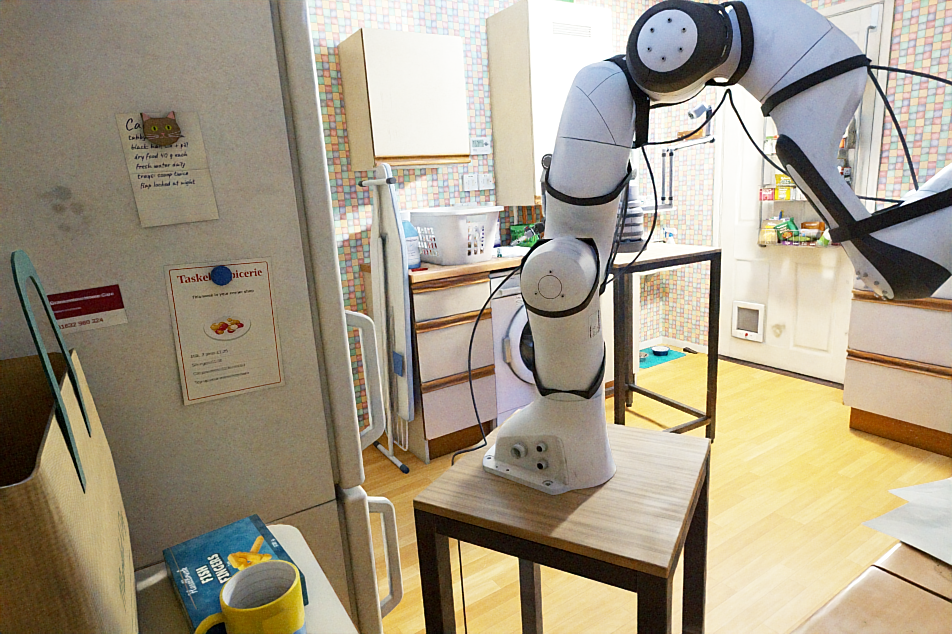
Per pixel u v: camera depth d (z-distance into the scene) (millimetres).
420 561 902
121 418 802
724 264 3703
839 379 3214
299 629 613
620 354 2263
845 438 2600
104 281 765
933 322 2302
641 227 2487
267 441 920
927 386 2359
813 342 3305
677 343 4131
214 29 788
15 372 657
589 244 846
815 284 3238
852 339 2576
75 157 727
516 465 934
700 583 1047
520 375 2790
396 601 1142
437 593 899
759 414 2912
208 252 829
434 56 2573
